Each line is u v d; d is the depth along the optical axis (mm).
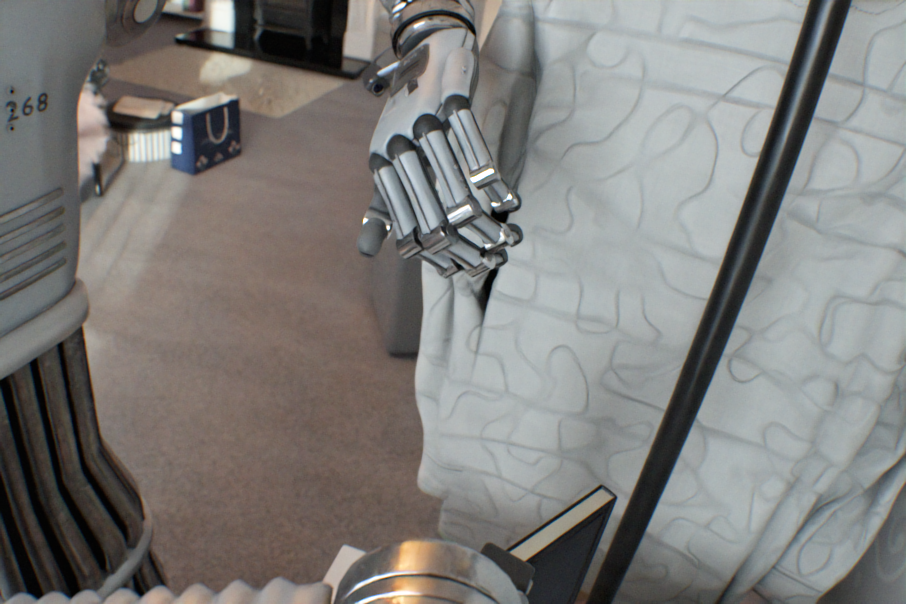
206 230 2668
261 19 4610
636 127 598
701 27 556
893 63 517
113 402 1870
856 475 706
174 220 2700
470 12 581
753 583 790
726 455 740
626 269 668
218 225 2709
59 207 620
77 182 640
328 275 2518
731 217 608
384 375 2113
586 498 508
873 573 784
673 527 798
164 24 5003
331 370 2101
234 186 2992
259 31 4684
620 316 691
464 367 764
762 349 684
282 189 3022
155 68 4108
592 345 716
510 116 649
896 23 500
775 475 710
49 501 720
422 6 544
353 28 4520
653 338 689
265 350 2137
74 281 697
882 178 555
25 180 570
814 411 662
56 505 728
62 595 269
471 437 810
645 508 640
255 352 2123
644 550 826
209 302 2298
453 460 832
